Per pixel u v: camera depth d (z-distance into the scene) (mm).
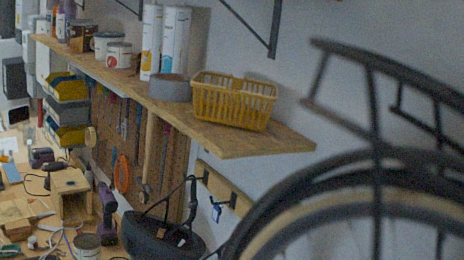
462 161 220
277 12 717
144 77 1016
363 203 328
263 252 486
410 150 264
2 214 1800
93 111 1867
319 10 622
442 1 372
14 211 1824
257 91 804
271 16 745
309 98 282
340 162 330
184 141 1181
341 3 567
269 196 475
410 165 212
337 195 350
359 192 325
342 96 651
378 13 503
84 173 2142
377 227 261
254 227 492
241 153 680
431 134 306
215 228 1180
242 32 848
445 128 467
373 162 251
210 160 1123
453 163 224
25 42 2439
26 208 1850
